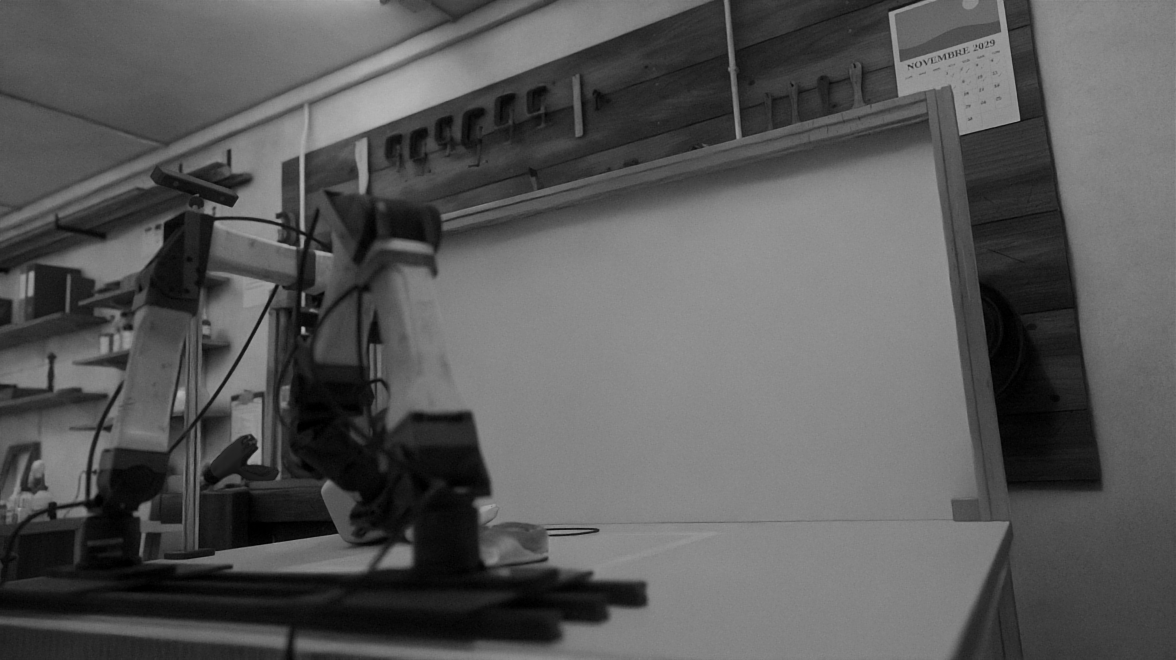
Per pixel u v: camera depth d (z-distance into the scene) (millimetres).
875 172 1435
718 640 562
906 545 1020
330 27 3061
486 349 1826
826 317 1451
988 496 1259
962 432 1322
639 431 1613
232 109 3689
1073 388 1877
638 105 2592
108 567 954
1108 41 1929
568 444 1692
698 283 1583
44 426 4484
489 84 2973
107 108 3616
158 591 922
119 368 3921
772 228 1519
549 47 2839
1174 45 1859
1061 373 1893
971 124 2047
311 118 3509
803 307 1474
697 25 2505
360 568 1112
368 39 3159
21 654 834
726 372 1535
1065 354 1892
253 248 1138
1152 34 1884
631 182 1637
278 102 3574
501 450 1776
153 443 1007
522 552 1047
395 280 801
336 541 1592
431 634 628
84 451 4234
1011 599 1223
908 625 576
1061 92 1971
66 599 877
